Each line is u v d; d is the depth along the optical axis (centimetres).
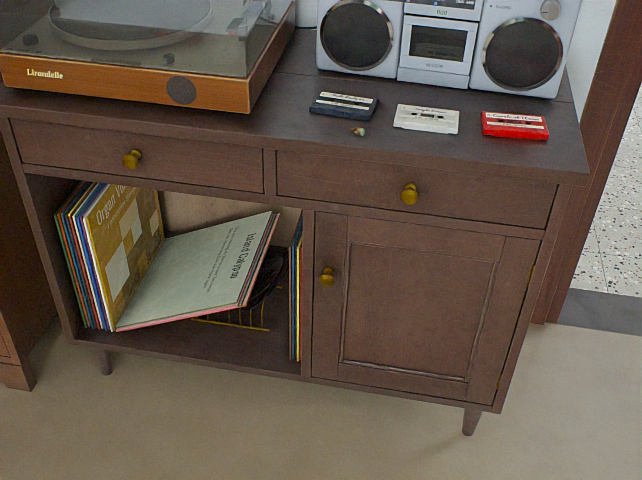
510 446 149.0
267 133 105.8
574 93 138.2
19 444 146.6
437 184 107.0
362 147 103.4
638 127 258.3
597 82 134.5
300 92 116.5
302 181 111.4
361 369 138.0
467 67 115.1
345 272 122.5
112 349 148.7
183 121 108.1
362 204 112.1
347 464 144.7
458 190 107.0
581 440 150.6
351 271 122.9
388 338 132.0
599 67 132.6
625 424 154.1
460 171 102.8
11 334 146.0
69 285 143.5
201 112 110.4
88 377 160.9
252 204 168.1
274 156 109.2
